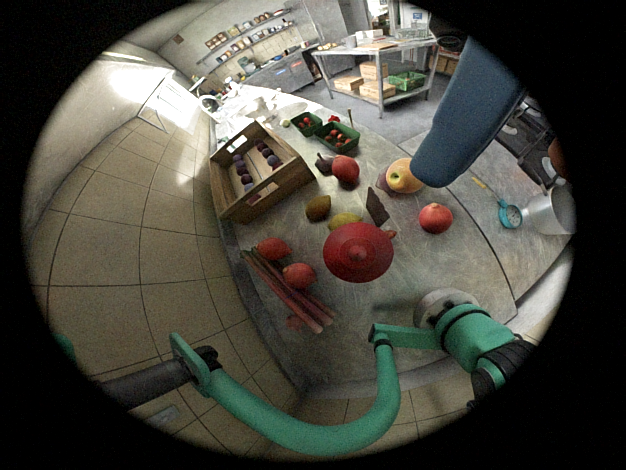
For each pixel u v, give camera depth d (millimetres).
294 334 311
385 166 317
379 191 313
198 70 1207
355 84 1179
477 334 65
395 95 998
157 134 350
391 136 1163
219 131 878
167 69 160
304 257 356
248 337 262
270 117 567
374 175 325
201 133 706
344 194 350
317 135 400
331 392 185
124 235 169
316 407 140
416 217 263
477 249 180
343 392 174
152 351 97
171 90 752
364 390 159
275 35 980
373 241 124
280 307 348
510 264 124
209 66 1224
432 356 152
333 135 383
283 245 341
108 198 156
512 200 140
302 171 344
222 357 177
